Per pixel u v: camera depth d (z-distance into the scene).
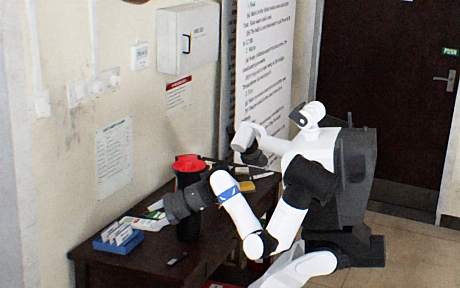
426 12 3.724
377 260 1.967
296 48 3.830
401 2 3.741
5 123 1.647
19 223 1.742
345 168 1.818
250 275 2.895
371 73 3.932
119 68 2.051
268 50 3.125
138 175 2.316
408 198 4.156
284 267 1.978
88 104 1.940
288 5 3.303
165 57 2.272
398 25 3.791
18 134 1.665
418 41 3.793
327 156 1.781
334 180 1.659
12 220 1.751
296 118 1.819
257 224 1.822
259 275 2.903
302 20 3.762
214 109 2.876
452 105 3.874
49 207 1.855
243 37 2.776
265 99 3.193
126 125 2.168
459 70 3.791
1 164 1.695
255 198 2.463
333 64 3.974
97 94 1.961
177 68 2.275
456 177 3.856
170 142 2.512
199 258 2.006
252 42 2.891
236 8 2.827
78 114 1.901
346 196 1.849
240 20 2.710
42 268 1.882
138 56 2.132
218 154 3.023
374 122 4.037
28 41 1.645
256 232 1.805
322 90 4.051
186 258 1.998
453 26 3.713
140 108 2.240
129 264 1.932
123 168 2.202
